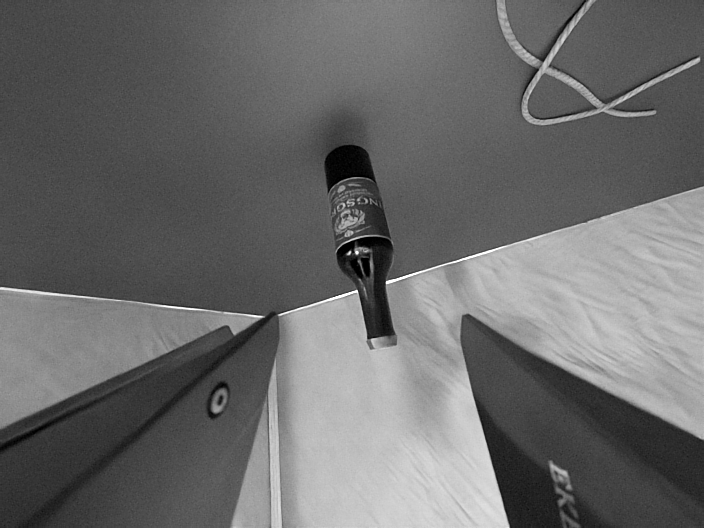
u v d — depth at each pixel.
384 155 0.272
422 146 0.269
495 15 0.171
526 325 0.552
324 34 0.165
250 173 0.264
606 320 0.495
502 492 0.068
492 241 0.565
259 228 0.362
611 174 0.384
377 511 0.588
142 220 0.304
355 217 0.215
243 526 0.610
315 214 0.353
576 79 0.225
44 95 0.170
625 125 0.290
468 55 0.191
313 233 0.401
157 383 0.054
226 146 0.230
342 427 0.674
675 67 0.231
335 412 0.696
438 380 0.602
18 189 0.235
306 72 0.184
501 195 0.388
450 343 0.606
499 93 0.226
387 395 0.642
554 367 0.059
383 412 0.634
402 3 0.157
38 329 0.423
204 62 0.168
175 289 0.519
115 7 0.138
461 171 0.318
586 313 0.514
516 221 0.486
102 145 0.209
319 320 0.810
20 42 0.145
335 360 0.737
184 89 0.181
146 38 0.152
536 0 0.167
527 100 0.231
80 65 0.159
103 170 0.232
